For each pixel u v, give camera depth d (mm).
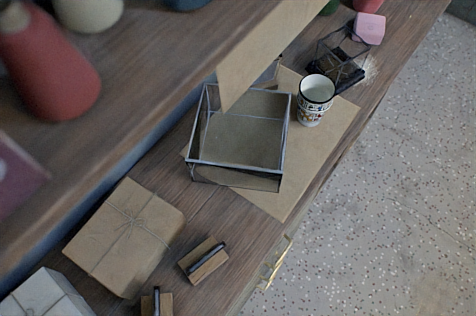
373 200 1737
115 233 713
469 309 1527
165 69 361
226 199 829
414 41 1041
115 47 373
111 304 730
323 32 1055
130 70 360
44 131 329
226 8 398
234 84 609
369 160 1830
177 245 782
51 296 661
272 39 636
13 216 294
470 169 1811
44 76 287
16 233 288
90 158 317
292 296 1546
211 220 807
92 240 706
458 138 1889
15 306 654
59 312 650
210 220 807
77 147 322
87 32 372
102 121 334
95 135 328
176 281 750
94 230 715
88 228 717
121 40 377
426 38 2192
